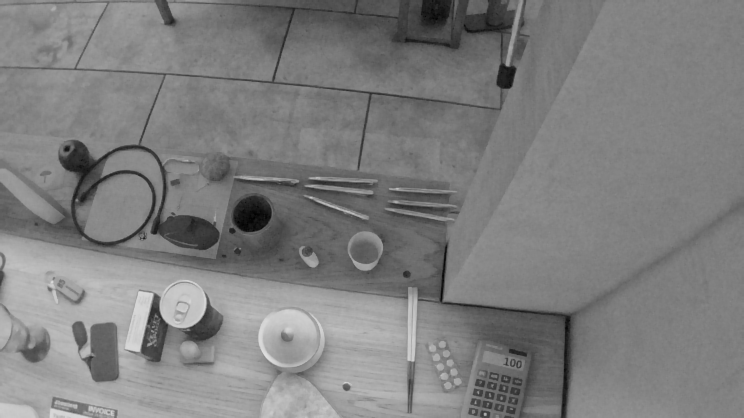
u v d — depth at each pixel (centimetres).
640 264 66.1
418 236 99.9
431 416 86.8
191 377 88.4
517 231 61.1
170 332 91.5
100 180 102.6
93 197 101.8
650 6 27.6
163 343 90.3
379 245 94.5
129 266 96.2
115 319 92.0
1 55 230.9
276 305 94.1
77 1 244.8
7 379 85.9
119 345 90.1
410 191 102.7
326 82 222.9
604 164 44.7
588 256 65.7
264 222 99.8
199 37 232.8
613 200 50.7
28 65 227.7
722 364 45.9
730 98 33.3
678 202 48.9
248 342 91.3
